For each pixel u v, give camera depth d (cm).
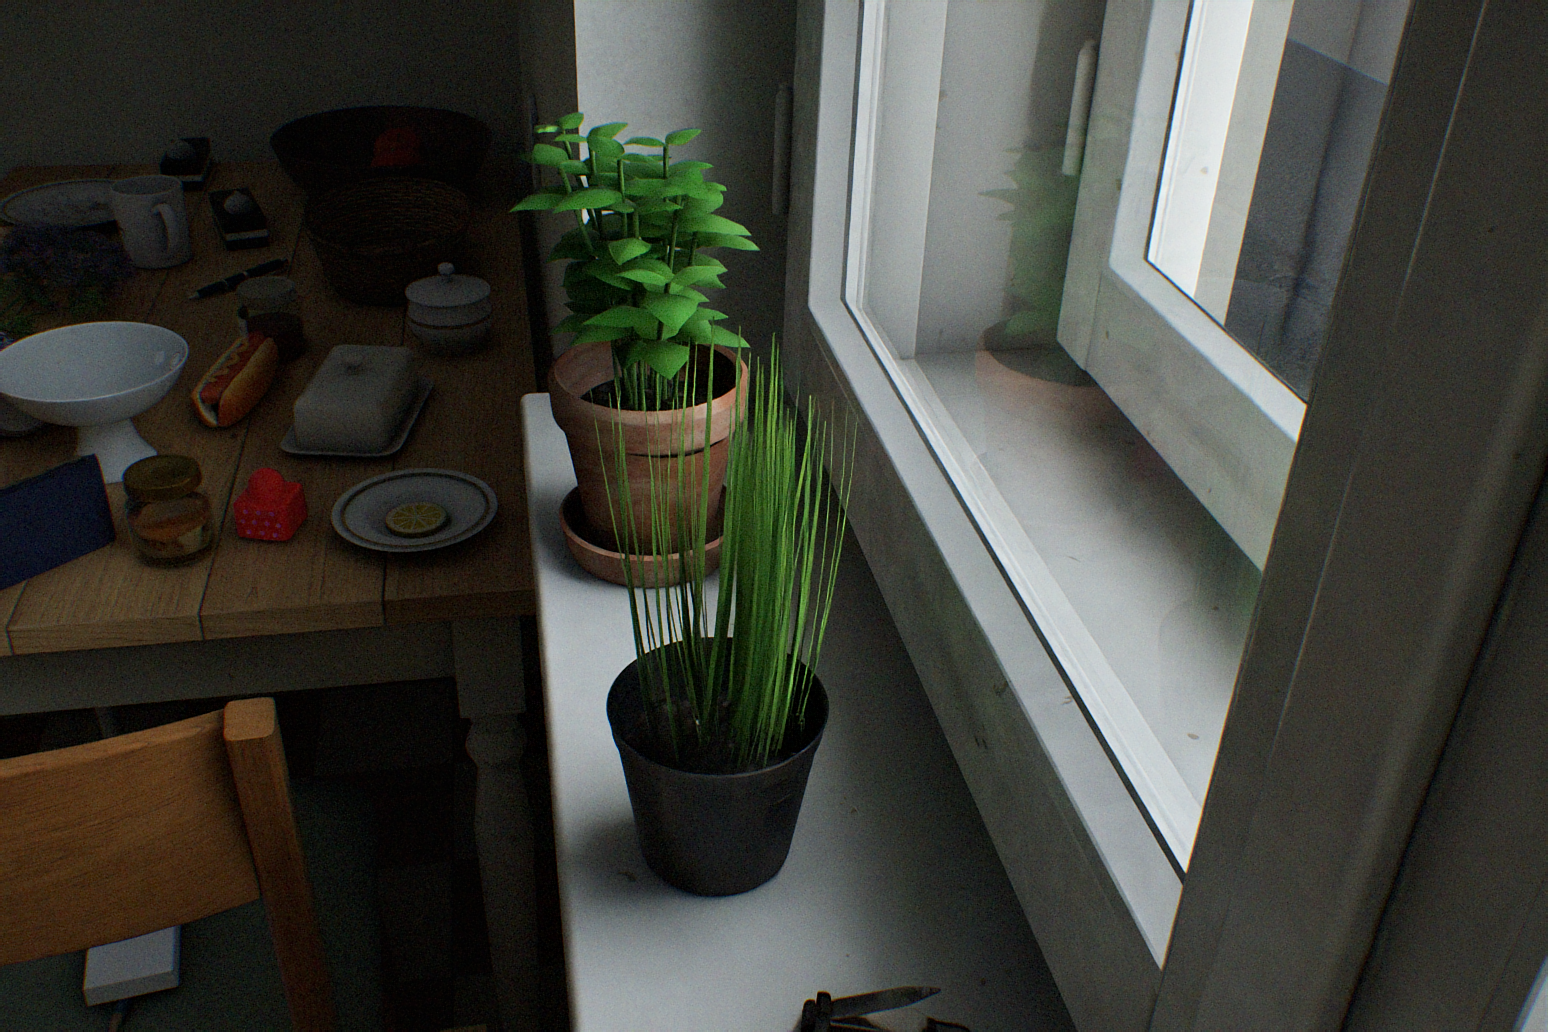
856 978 54.6
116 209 171.5
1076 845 46.3
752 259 91.1
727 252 90.5
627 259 66.4
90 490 118.5
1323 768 28.9
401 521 124.8
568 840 60.3
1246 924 32.6
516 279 176.4
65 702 123.2
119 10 203.0
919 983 54.5
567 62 91.8
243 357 144.1
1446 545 24.6
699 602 57.2
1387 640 26.5
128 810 84.2
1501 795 25.7
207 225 188.5
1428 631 25.3
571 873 58.7
